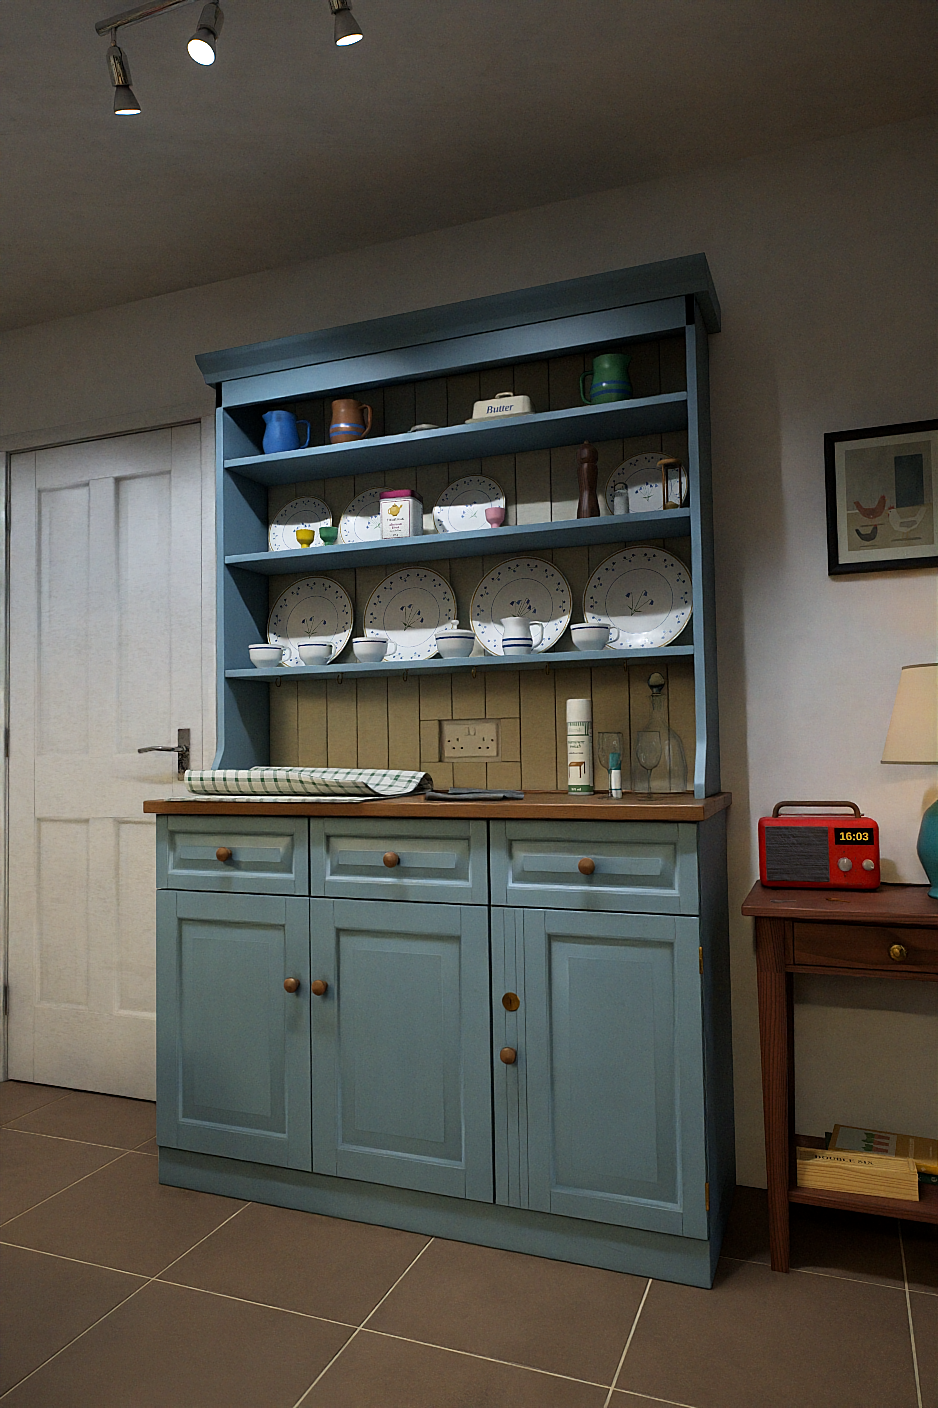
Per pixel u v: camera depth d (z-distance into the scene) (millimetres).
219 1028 2160
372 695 2535
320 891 2074
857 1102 2080
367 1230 1990
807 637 2152
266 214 2445
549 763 2346
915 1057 2041
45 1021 2881
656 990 1801
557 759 2339
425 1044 1971
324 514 2589
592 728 2314
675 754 2233
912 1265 1825
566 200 2401
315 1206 2062
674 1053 1789
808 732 2144
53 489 2952
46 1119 2619
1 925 2942
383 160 2228
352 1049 2035
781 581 2177
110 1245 1947
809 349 2171
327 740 2584
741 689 2201
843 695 2119
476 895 1939
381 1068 2006
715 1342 1601
